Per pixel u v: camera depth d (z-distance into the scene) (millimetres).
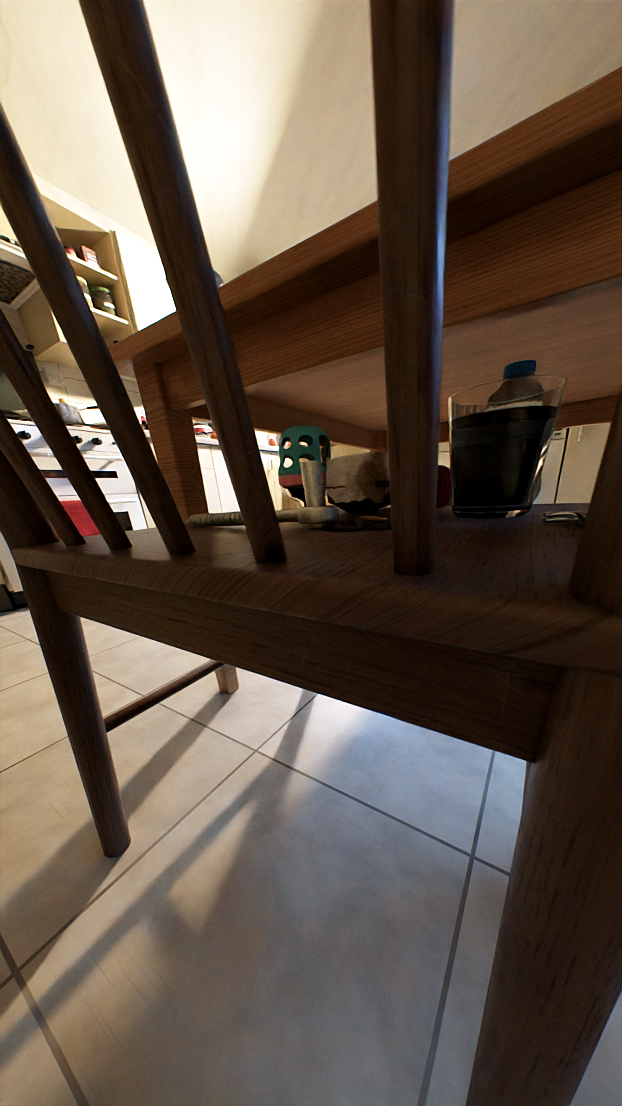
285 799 435
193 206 91
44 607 284
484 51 1224
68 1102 223
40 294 1463
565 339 449
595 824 87
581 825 90
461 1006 254
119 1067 235
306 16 1109
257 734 557
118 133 1427
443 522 268
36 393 170
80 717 320
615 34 1197
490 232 243
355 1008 256
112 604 228
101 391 139
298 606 120
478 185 211
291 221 1939
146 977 279
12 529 261
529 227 232
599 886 90
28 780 489
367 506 413
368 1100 217
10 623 1168
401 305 74
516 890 114
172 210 88
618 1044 233
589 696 82
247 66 1229
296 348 348
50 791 468
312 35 1156
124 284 1683
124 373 481
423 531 102
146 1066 235
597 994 101
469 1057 231
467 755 489
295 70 1248
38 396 171
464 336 423
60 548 238
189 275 95
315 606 116
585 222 218
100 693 704
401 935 297
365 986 267
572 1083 119
